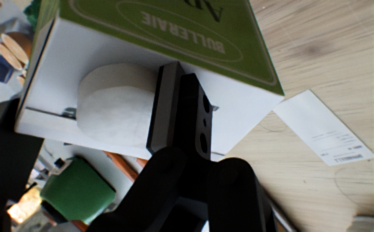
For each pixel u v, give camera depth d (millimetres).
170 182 100
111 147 166
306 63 380
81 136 158
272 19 369
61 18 116
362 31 319
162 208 97
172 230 113
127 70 128
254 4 371
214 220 89
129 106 129
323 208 549
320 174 496
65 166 1294
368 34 318
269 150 533
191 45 142
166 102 121
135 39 127
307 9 337
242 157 597
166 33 138
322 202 539
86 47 124
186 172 102
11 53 854
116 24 127
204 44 147
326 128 426
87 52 126
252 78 149
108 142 143
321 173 493
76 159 1313
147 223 95
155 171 104
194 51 140
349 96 375
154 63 132
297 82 406
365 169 435
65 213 1270
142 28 133
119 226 92
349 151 428
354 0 305
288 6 348
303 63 383
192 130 115
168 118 116
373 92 355
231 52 153
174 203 100
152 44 130
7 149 149
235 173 92
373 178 437
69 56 126
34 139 163
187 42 142
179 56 133
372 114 373
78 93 132
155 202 98
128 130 139
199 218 111
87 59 128
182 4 158
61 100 141
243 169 94
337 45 344
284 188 580
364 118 383
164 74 130
